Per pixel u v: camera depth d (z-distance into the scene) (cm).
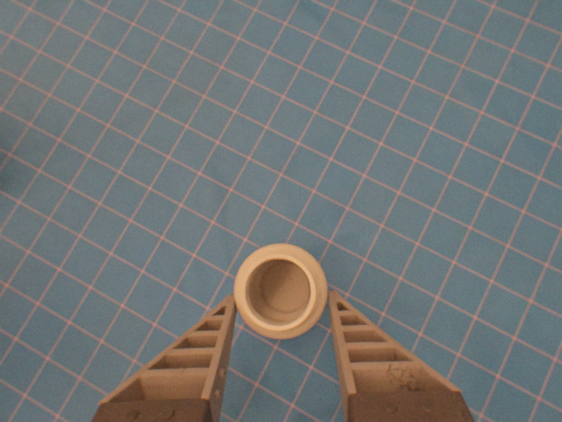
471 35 28.9
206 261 27.1
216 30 30.0
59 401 26.0
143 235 27.6
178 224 27.6
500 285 25.9
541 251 26.1
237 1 30.3
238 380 25.7
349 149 27.9
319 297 19.4
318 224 27.1
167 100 29.2
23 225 28.1
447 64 28.6
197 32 30.0
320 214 27.2
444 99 28.2
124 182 28.3
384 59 28.9
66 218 28.1
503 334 25.4
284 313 26.1
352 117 28.3
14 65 30.3
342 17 29.6
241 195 27.7
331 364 25.6
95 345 26.5
